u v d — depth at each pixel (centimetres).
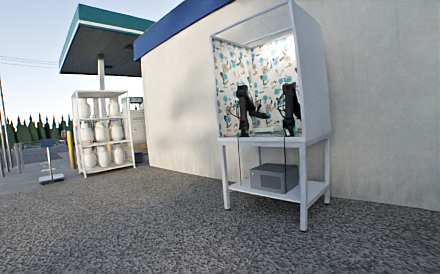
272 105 222.1
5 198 261.2
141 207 219.7
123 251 134.4
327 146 179.9
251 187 190.0
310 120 142.5
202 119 329.8
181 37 347.2
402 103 150.9
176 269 115.0
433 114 137.3
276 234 146.7
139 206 222.8
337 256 110.1
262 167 191.8
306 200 141.9
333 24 181.8
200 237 152.6
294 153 228.9
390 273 90.4
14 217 193.8
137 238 153.1
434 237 112.3
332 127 196.6
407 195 153.3
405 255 100.7
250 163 273.5
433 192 141.2
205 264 119.0
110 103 447.1
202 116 329.1
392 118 157.5
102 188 299.3
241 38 261.2
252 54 232.3
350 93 180.7
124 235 157.7
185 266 117.8
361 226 137.2
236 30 265.0
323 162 206.4
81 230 164.6
